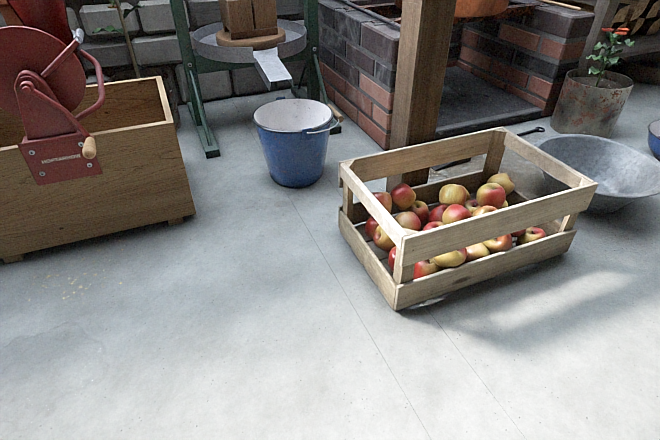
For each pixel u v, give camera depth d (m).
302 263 1.063
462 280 0.957
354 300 0.966
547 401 0.772
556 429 0.731
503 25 1.794
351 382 0.804
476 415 0.752
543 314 0.930
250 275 1.031
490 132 1.163
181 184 1.128
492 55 1.898
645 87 1.996
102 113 1.272
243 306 0.954
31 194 0.995
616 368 0.824
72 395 0.787
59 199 1.027
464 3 1.434
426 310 0.941
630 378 0.807
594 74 1.629
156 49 1.678
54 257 1.086
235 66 1.535
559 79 1.649
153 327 0.909
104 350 0.864
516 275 1.025
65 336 0.892
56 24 0.927
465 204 1.146
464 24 2.017
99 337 0.889
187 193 1.150
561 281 1.008
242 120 1.734
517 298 0.967
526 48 1.718
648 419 0.744
